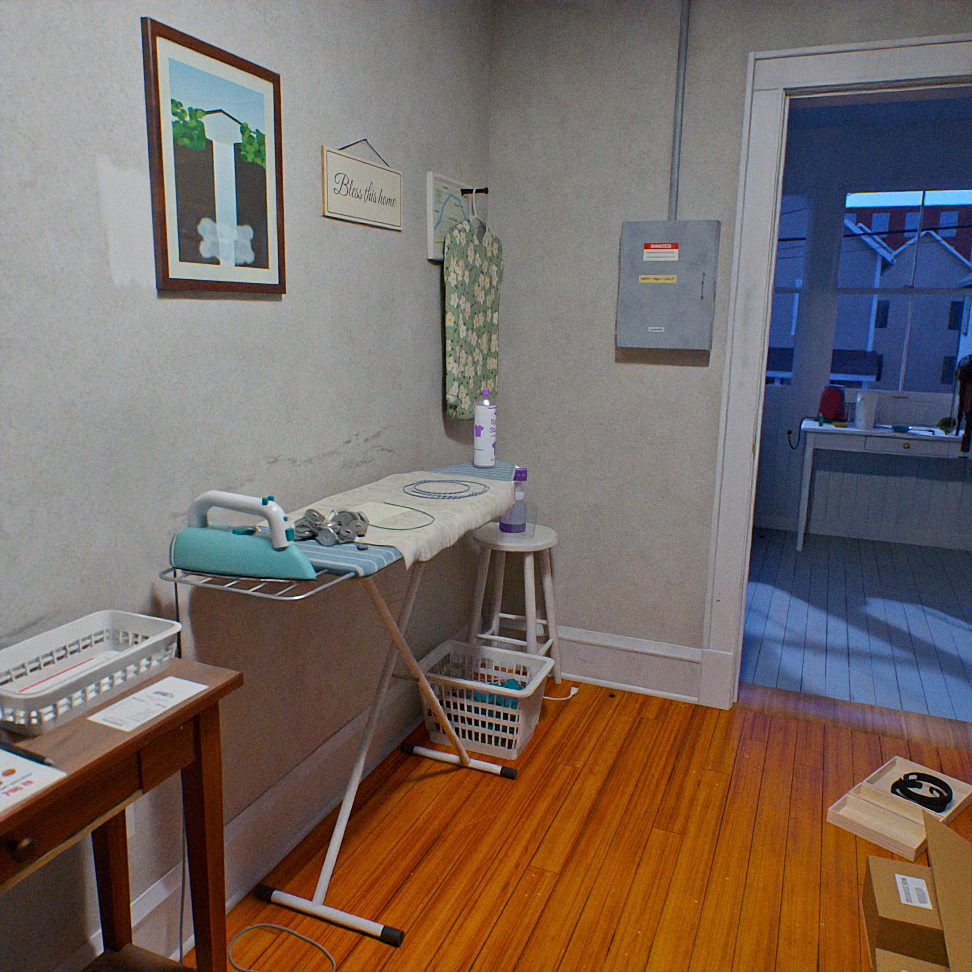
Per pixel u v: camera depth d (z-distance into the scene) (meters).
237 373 1.793
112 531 1.515
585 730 2.772
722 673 2.911
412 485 2.223
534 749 2.645
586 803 2.361
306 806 2.194
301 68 1.898
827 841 2.212
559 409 2.993
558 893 1.994
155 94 1.485
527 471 3.084
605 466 2.966
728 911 1.945
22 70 1.266
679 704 2.969
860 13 2.428
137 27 1.458
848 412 5.031
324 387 2.108
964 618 3.879
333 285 2.102
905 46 2.385
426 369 2.633
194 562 1.496
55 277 1.354
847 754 2.653
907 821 2.243
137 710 1.216
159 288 1.552
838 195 4.961
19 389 1.313
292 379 1.979
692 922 1.908
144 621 1.390
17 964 1.413
